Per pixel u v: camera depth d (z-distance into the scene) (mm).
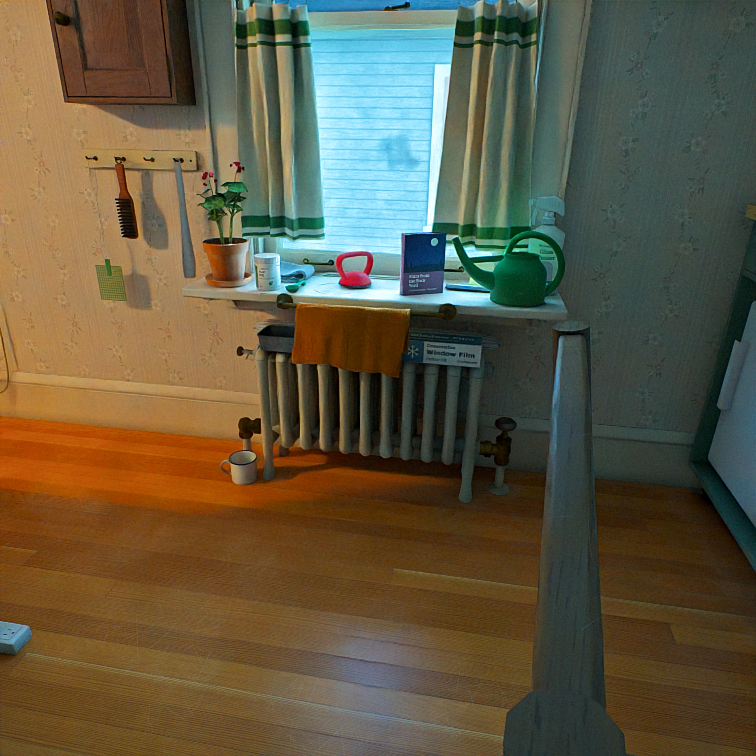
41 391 2111
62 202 1823
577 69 1412
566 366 322
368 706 1098
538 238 1435
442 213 1594
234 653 1205
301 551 1504
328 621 1289
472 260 1486
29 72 1680
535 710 133
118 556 1476
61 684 1131
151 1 1444
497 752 1019
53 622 1274
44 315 2002
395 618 1300
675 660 1206
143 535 1554
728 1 1332
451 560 1481
